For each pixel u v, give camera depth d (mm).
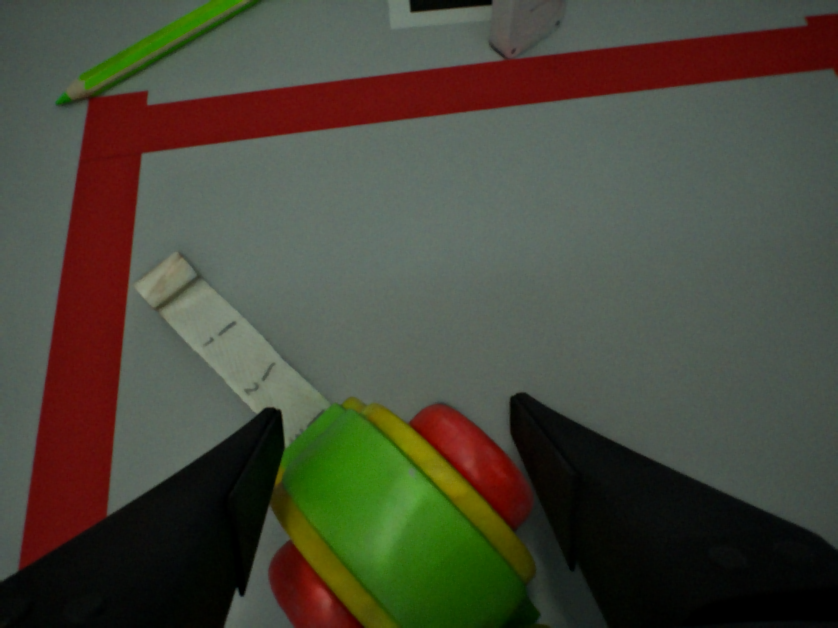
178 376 213
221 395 209
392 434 140
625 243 227
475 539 127
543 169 243
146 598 73
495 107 258
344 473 135
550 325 215
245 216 240
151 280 213
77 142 260
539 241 229
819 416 197
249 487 112
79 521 193
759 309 214
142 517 93
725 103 254
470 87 263
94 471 200
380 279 225
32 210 246
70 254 236
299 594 135
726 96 255
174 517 92
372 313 220
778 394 201
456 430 148
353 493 130
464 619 128
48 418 208
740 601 69
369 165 248
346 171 247
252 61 276
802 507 185
